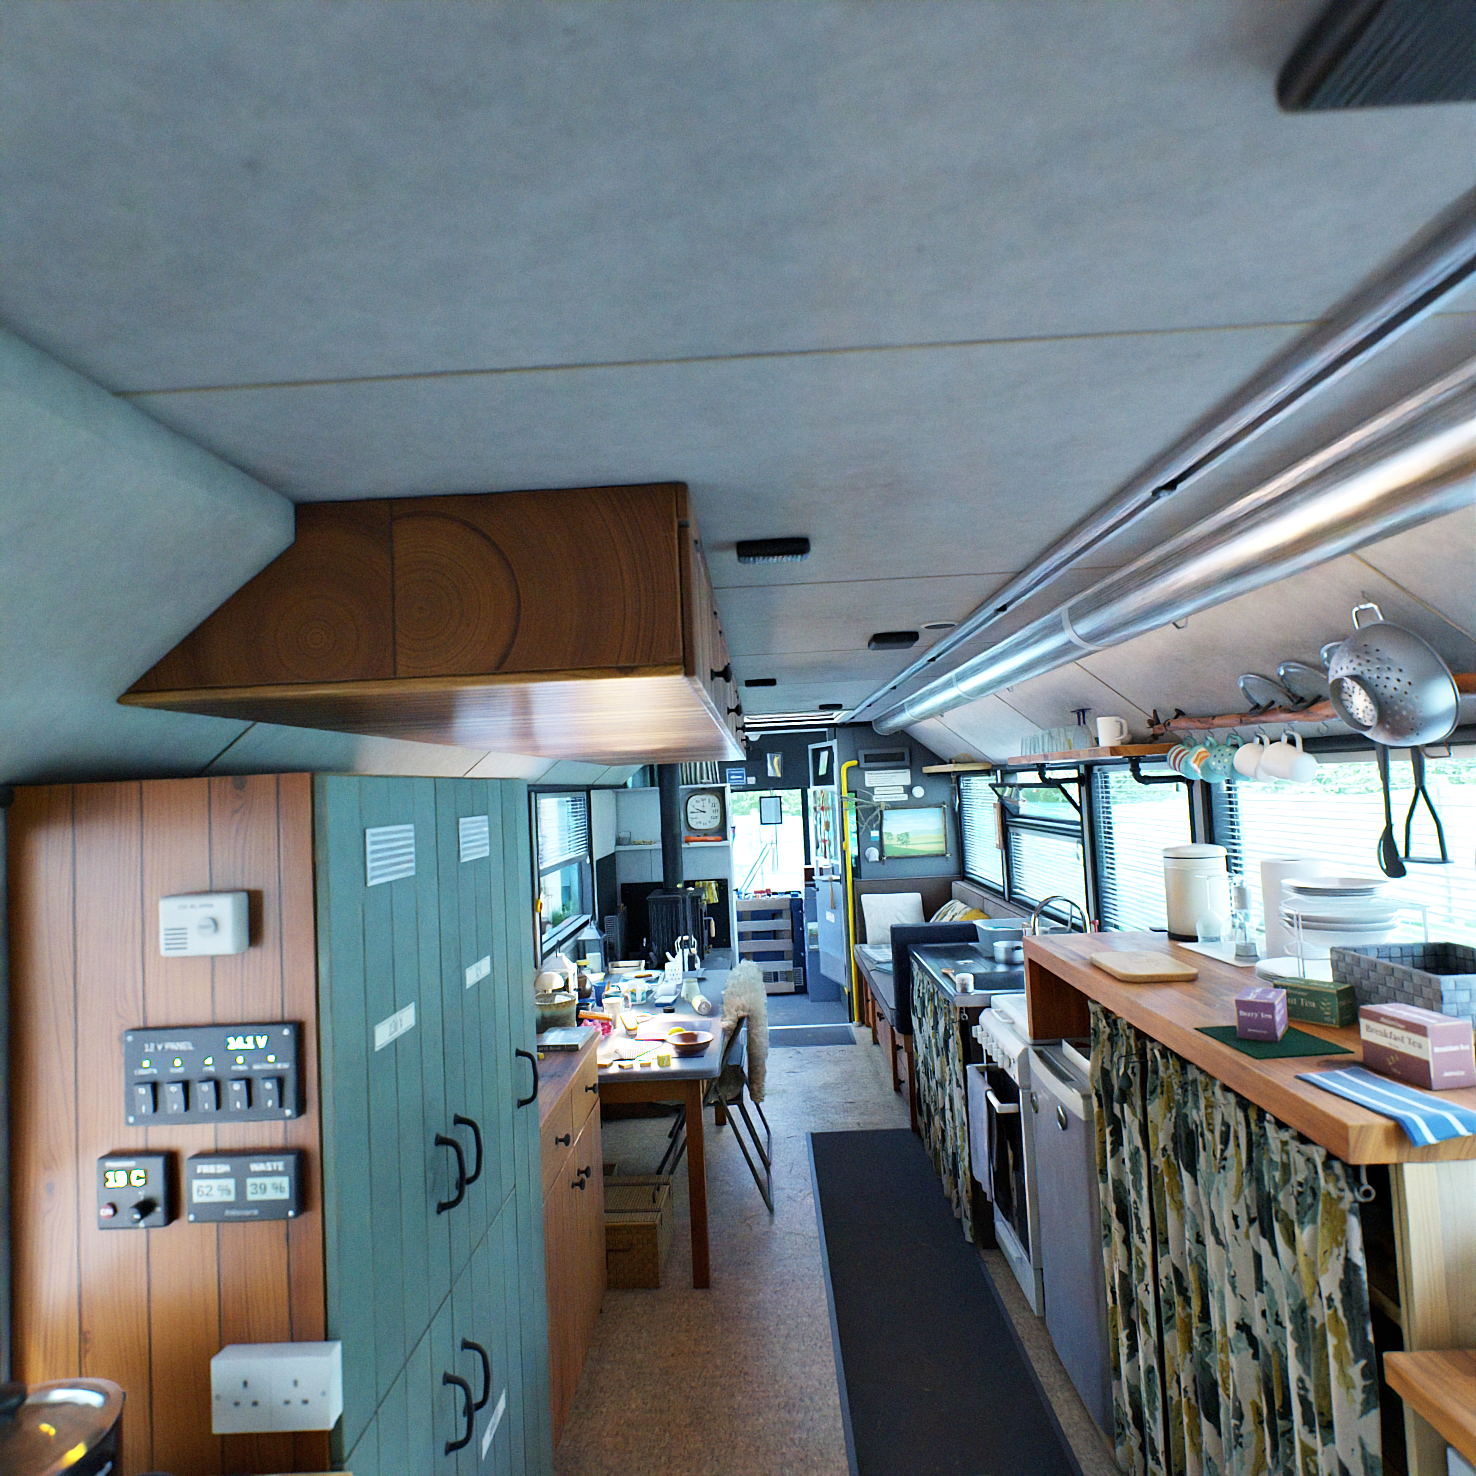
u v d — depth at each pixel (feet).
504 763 10.858
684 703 5.408
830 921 22.586
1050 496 4.607
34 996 3.959
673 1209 12.418
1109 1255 7.346
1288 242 2.445
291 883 3.955
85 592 3.430
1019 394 3.344
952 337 2.883
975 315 2.752
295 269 2.346
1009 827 17.291
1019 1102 9.511
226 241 2.217
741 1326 9.654
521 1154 6.707
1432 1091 4.554
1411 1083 4.678
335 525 4.127
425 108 1.822
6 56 1.650
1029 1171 9.368
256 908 3.953
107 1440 3.295
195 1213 3.838
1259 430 3.658
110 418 2.973
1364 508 4.034
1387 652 5.163
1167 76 1.834
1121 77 1.831
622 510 4.098
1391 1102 4.414
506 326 2.682
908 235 2.329
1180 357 3.104
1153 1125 6.304
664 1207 11.125
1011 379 3.213
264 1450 3.842
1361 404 3.599
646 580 4.080
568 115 1.860
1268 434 3.880
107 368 2.816
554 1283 7.780
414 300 2.518
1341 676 5.450
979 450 3.902
